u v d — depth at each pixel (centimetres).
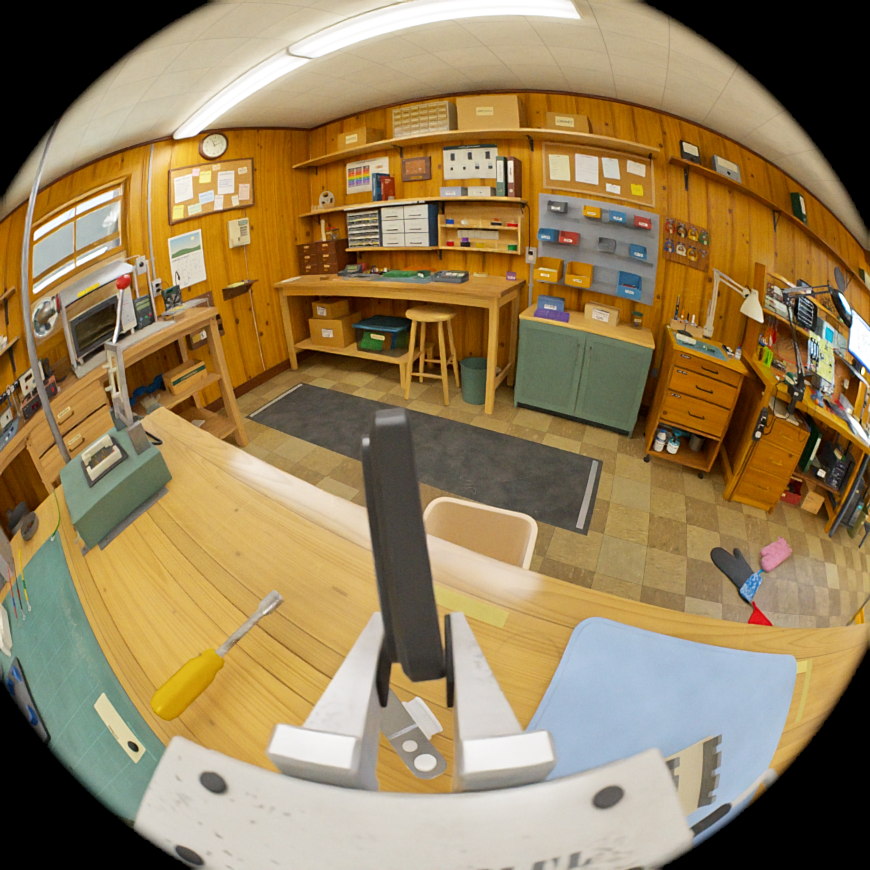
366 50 85.0
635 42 32.1
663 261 168.8
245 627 24.7
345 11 39.9
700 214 135.0
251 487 44.9
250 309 254.0
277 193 229.1
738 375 130.2
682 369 148.8
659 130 113.0
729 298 153.0
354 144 196.1
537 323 199.5
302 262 275.0
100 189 94.6
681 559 127.6
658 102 89.4
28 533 28.4
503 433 215.2
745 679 16.4
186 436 56.0
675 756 12.9
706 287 159.9
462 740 5.5
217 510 41.1
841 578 66.9
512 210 200.5
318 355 332.6
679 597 111.9
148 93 41.3
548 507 162.9
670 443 175.4
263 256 245.7
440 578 33.7
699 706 16.8
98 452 42.3
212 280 212.7
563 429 217.2
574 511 159.5
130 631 24.2
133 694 17.8
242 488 44.7
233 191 191.8
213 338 169.3
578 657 25.0
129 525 37.3
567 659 25.0
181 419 61.3
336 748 5.1
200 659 20.7
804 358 117.9
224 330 229.5
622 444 202.1
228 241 210.9
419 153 202.8
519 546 98.0
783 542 112.7
